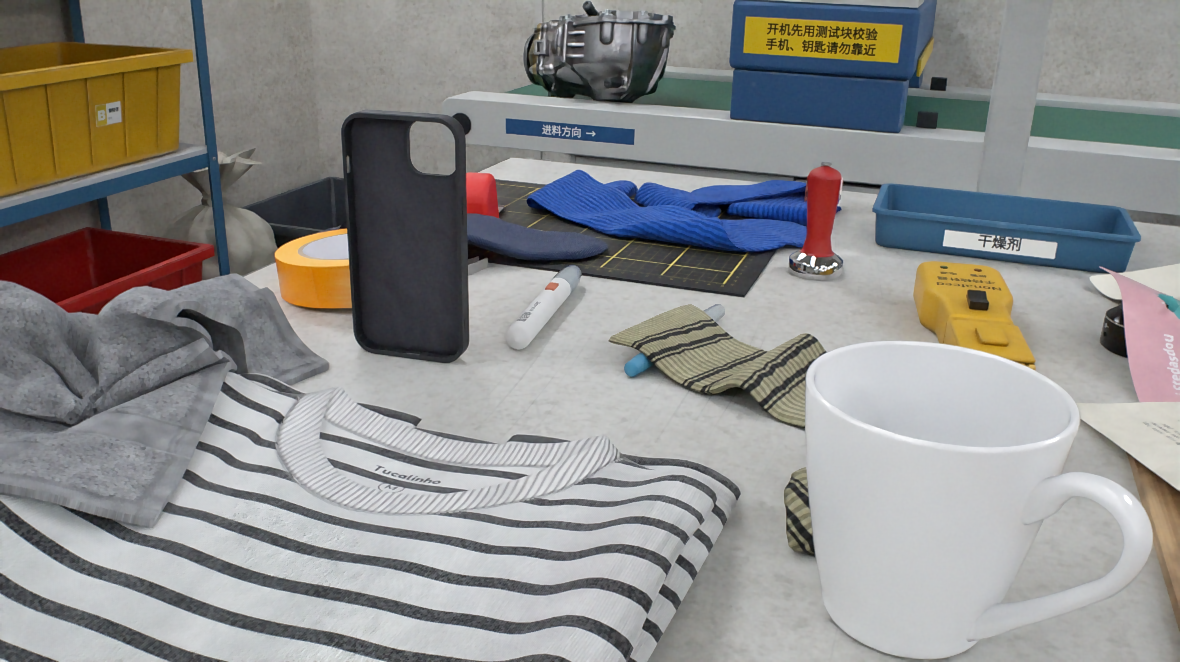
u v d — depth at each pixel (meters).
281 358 0.608
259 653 0.339
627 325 0.696
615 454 0.489
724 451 0.527
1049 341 0.686
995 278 0.716
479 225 0.830
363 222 0.618
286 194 3.226
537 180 1.103
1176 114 2.430
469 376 0.609
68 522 0.401
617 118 2.155
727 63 2.913
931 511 0.336
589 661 0.319
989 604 0.362
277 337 0.617
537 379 0.608
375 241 0.620
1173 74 2.532
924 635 0.365
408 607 0.362
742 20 1.998
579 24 2.203
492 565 0.389
